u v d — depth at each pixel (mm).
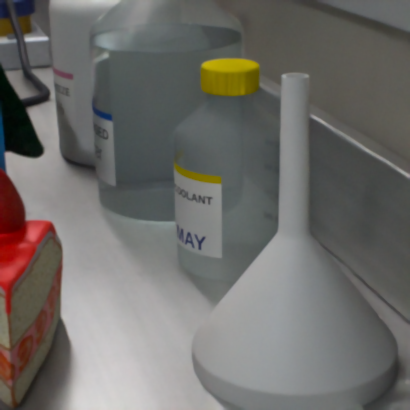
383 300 505
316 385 400
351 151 518
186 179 514
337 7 516
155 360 449
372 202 501
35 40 1029
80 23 674
